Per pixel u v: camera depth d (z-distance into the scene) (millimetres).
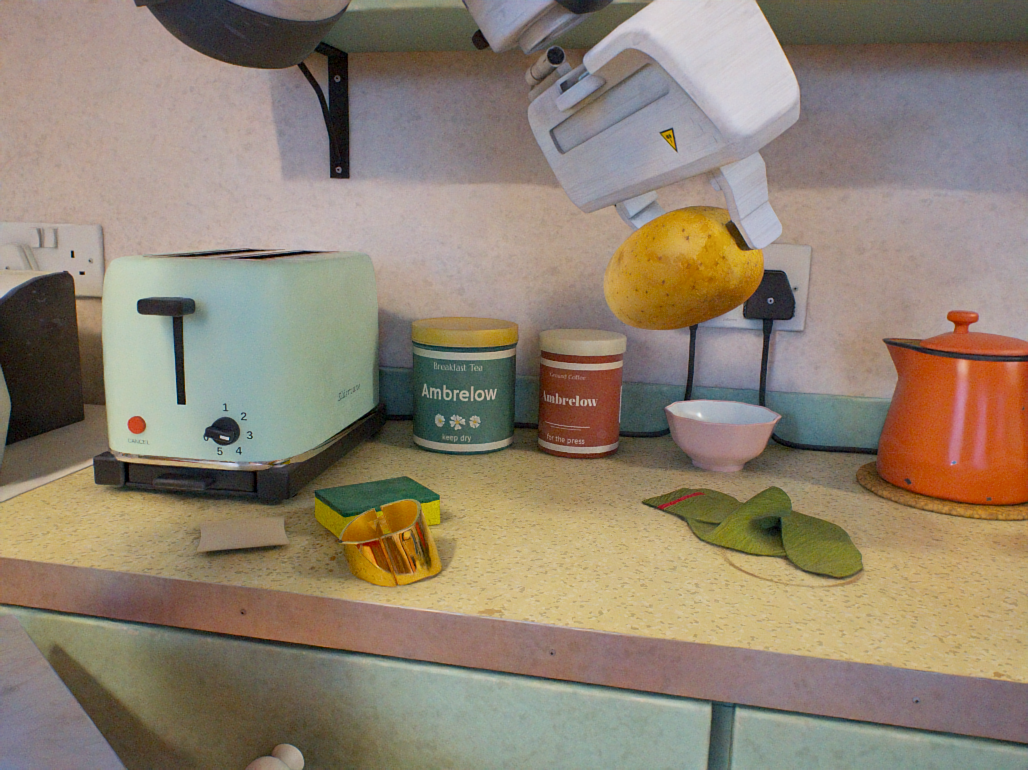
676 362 947
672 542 643
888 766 479
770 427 800
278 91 988
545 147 520
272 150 1003
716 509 700
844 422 903
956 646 495
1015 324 867
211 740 577
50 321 939
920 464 740
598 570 589
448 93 946
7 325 881
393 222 987
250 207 1022
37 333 922
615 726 511
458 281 984
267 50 388
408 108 959
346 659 543
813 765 489
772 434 826
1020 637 508
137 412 698
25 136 1069
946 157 852
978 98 836
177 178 1035
